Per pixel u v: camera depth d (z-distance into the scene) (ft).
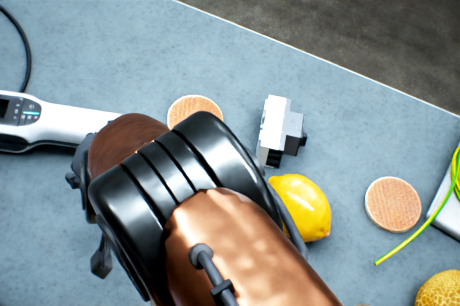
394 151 4.008
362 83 4.199
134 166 1.621
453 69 7.665
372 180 3.913
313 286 1.416
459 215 3.783
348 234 3.755
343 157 3.962
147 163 1.614
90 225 3.656
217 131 1.620
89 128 3.681
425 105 4.168
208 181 1.575
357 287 3.626
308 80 4.174
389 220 3.785
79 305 3.463
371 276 3.659
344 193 3.862
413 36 7.820
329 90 4.156
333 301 1.406
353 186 3.886
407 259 3.718
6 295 3.451
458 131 4.107
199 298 1.451
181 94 4.057
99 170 1.876
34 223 3.634
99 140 1.944
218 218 1.514
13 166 3.768
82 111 3.721
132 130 1.878
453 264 3.726
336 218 3.791
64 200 3.706
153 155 1.626
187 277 1.478
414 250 3.744
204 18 4.315
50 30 4.183
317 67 4.222
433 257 3.735
